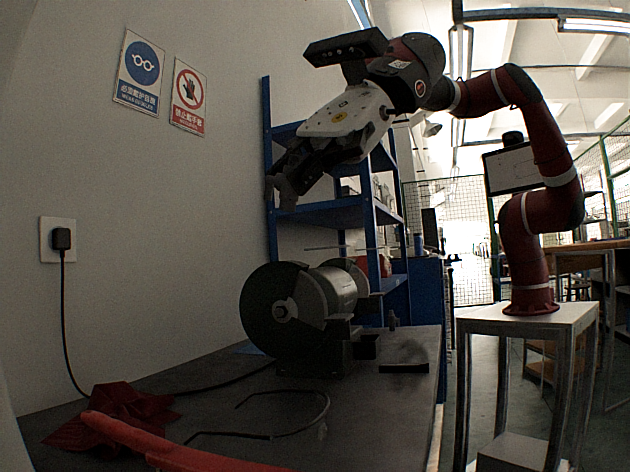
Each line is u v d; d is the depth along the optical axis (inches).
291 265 22.94
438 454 15.97
